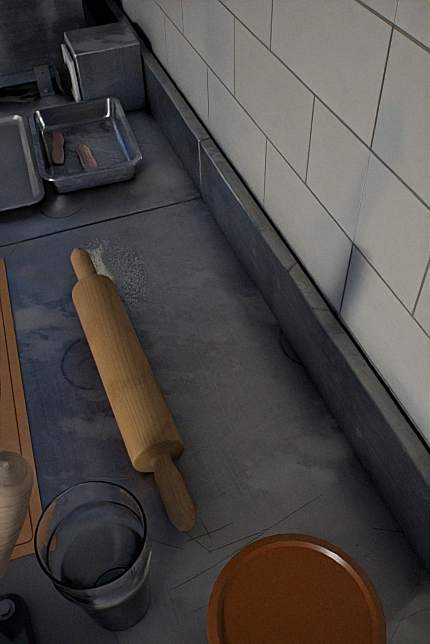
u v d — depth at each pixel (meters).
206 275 0.833
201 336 0.759
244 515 0.601
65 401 0.697
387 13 0.423
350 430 0.640
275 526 0.593
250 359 0.733
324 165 0.580
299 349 0.720
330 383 0.656
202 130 0.896
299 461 0.640
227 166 0.832
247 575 0.452
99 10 1.335
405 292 0.506
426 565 0.555
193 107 0.941
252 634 0.425
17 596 0.537
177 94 0.971
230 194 0.806
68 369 0.728
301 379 0.712
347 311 0.622
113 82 1.081
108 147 1.046
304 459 0.642
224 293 0.809
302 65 0.565
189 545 0.582
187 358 0.736
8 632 0.507
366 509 0.603
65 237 0.893
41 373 0.725
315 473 0.630
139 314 0.786
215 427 0.670
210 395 0.699
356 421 0.618
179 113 0.936
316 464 0.637
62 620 0.538
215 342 0.752
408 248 0.483
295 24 0.555
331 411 0.677
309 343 0.683
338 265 0.612
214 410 0.685
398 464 0.553
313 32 0.528
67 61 1.064
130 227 0.905
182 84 0.963
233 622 0.430
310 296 0.663
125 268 0.844
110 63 1.055
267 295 0.777
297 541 0.466
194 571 0.565
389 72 0.441
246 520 0.598
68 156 1.030
